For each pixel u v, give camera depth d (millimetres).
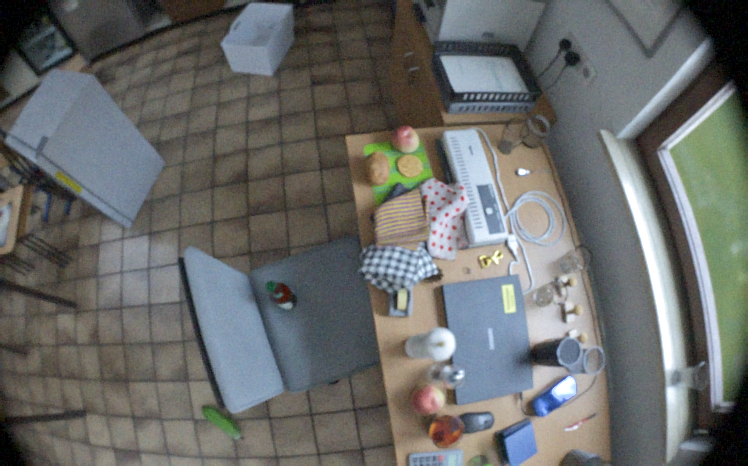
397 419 867
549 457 824
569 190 1232
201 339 787
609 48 798
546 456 825
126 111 2031
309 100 2031
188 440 1460
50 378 1479
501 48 1229
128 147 1516
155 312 1647
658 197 845
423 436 853
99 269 1700
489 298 935
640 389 854
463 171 1000
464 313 924
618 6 670
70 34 1805
